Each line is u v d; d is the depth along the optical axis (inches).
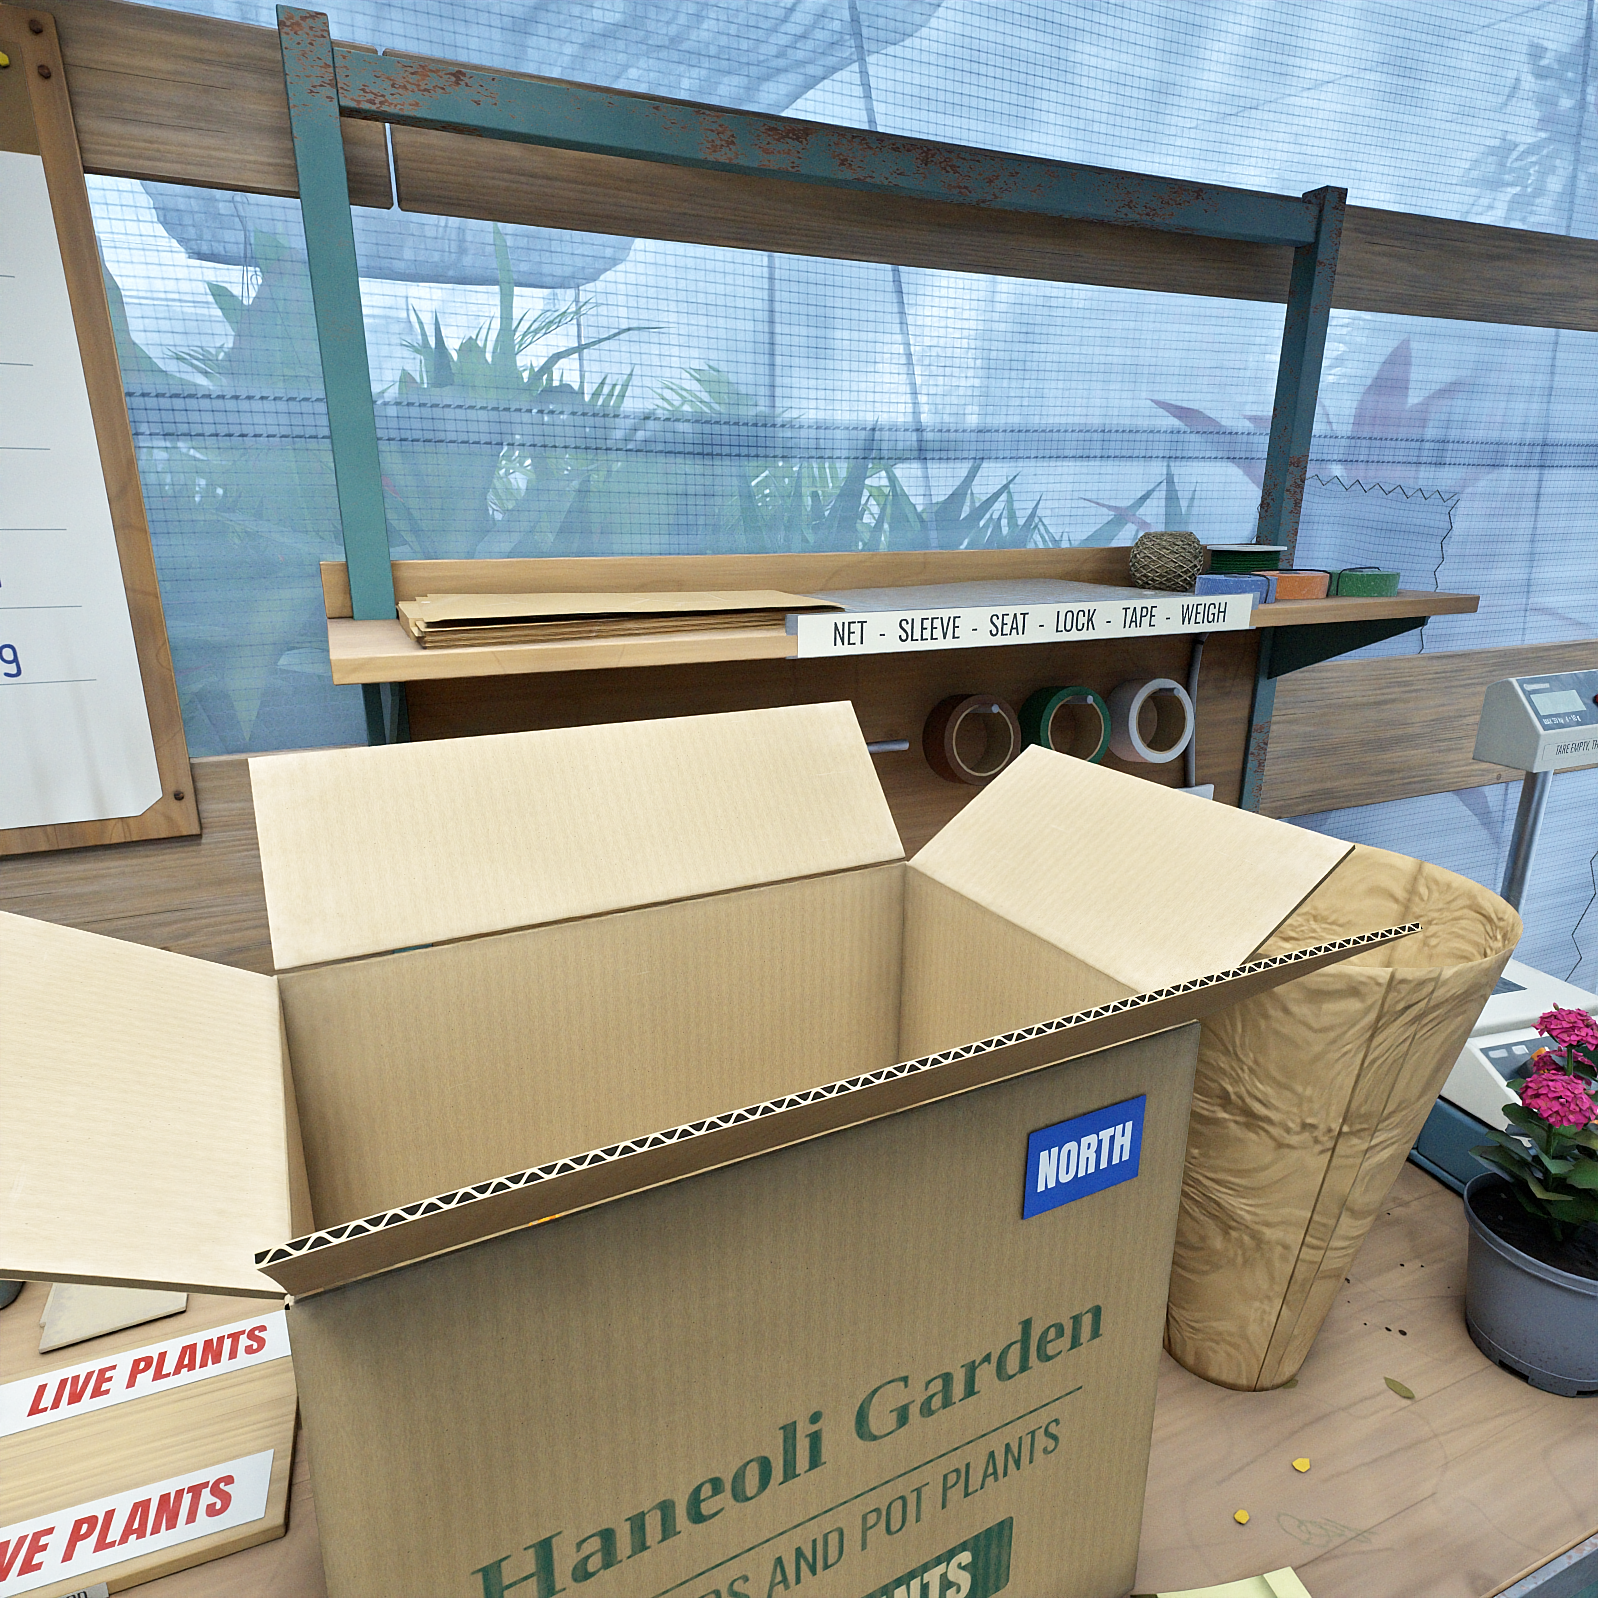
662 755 26.55
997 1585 20.82
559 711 39.78
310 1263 9.58
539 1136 24.91
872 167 39.33
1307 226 48.34
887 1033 29.18
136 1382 28.19
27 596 33.99
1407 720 64.71
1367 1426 27.48
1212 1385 28.66
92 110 31.94
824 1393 17.23
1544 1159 25.75
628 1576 16.22
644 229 39.15
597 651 30.26
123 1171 13.48
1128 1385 21.22
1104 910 22.67
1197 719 53.66
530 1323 14.16
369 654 27.88
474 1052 23.60
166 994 18.39
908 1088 12.85
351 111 32.55
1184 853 22.67
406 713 37.34
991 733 47.17
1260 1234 25.78
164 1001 18.12
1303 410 50.89
